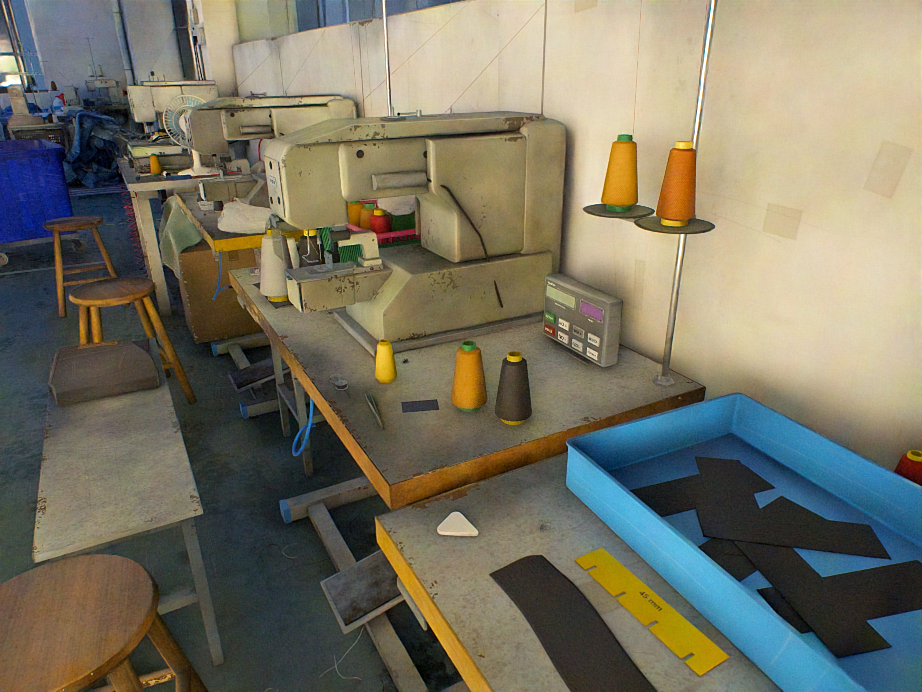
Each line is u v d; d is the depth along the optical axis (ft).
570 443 2.672
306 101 7.523
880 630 2.043
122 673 3.107
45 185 15.146
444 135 4.077
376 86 7.312
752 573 2.275
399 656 4.770
